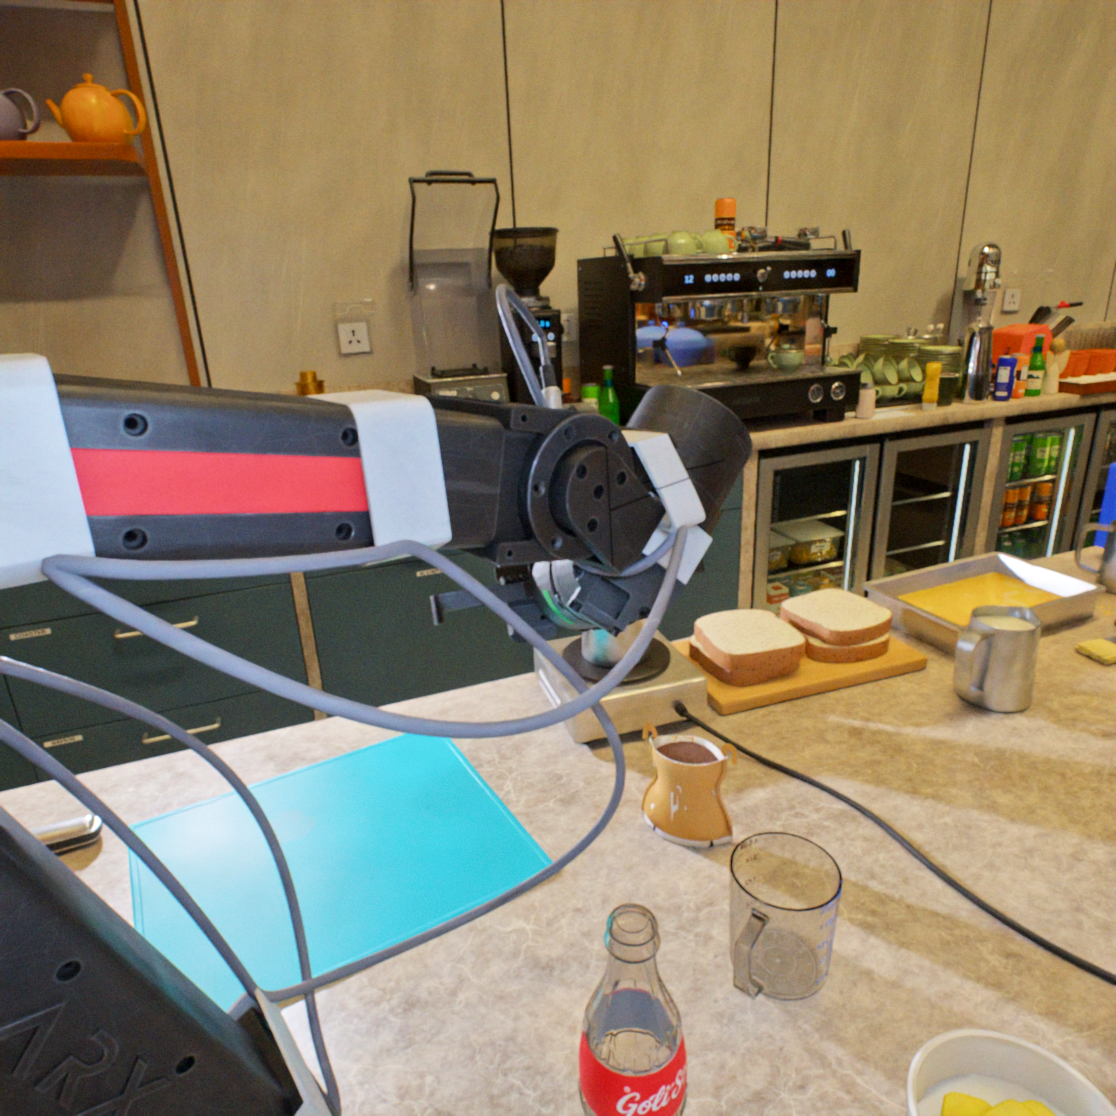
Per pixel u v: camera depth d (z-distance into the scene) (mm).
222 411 209
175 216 2026
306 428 226
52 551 182
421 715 826
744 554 2293
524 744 767
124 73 1896
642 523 324
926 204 2892
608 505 306
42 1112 218
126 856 636
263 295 2158
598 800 680
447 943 539
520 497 290
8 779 1715
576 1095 435
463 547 282
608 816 355
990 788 674
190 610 1750
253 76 1996
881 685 848
